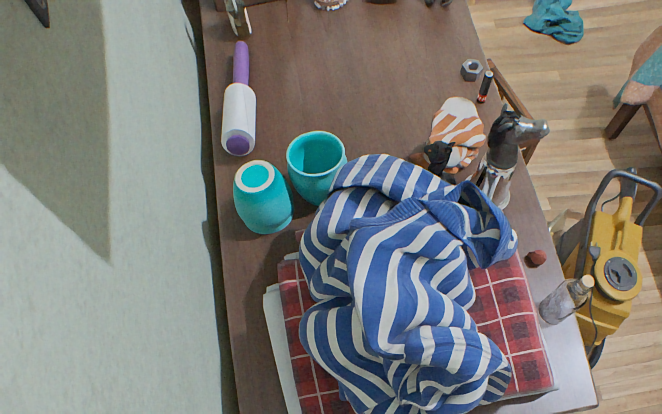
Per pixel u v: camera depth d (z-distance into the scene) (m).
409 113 0.556
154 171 0.389
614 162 1.501
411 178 0.385
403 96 0.560
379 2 0.587
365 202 0.400
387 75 0.566
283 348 0.467
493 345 0.316
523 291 0.441
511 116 0.398
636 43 1.586
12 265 0.187
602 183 1.077
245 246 0.526
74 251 0.242
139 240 0.340
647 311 1.416
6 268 0.183
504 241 0.334
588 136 1.517
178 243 0.439
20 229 0.195
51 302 0.214
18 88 0.207
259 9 0.585
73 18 0.274
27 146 0.207
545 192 1.477
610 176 1.052
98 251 0.271
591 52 1.578
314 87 0.562
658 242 1.455
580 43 1.584
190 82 0.560
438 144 0.435
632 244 1.088
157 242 0.380
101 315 0.267
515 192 0.538
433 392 0.350
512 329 0.434
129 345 0.302
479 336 0.311
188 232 0.478
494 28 1.591
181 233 0.452
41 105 0.224
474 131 0.510
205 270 0.529
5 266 0.182
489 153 0.454
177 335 0.404
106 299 0.276
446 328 0.309
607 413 1.366
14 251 0.189
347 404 0.442
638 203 1.477
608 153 1.507
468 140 0.498
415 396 0.356
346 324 0.340
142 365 0.320
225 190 0.538
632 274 1.022
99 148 0.284
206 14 0.584
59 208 0.230
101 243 0.276
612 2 1.615
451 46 0.575
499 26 1.593
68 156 0.244
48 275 0.214
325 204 0.395
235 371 0.505
